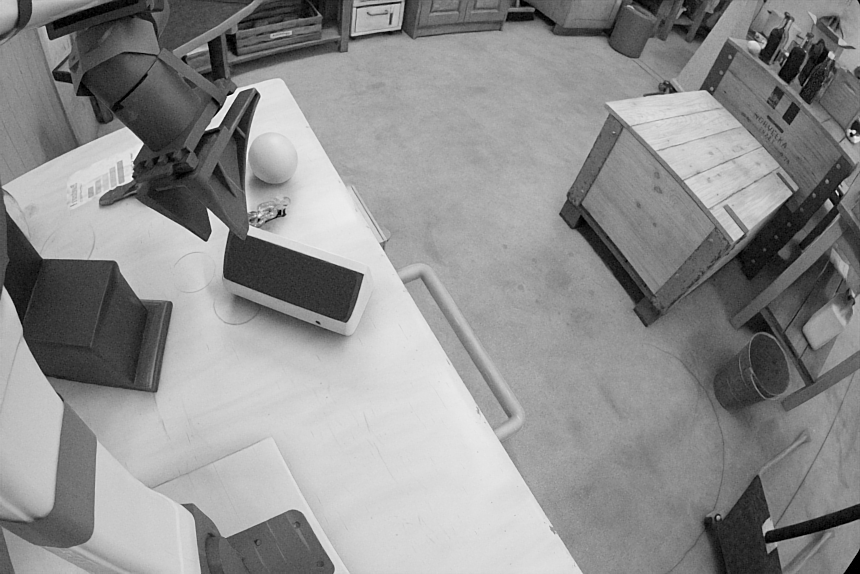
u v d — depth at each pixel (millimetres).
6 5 80
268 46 2064
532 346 1482
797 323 1440
